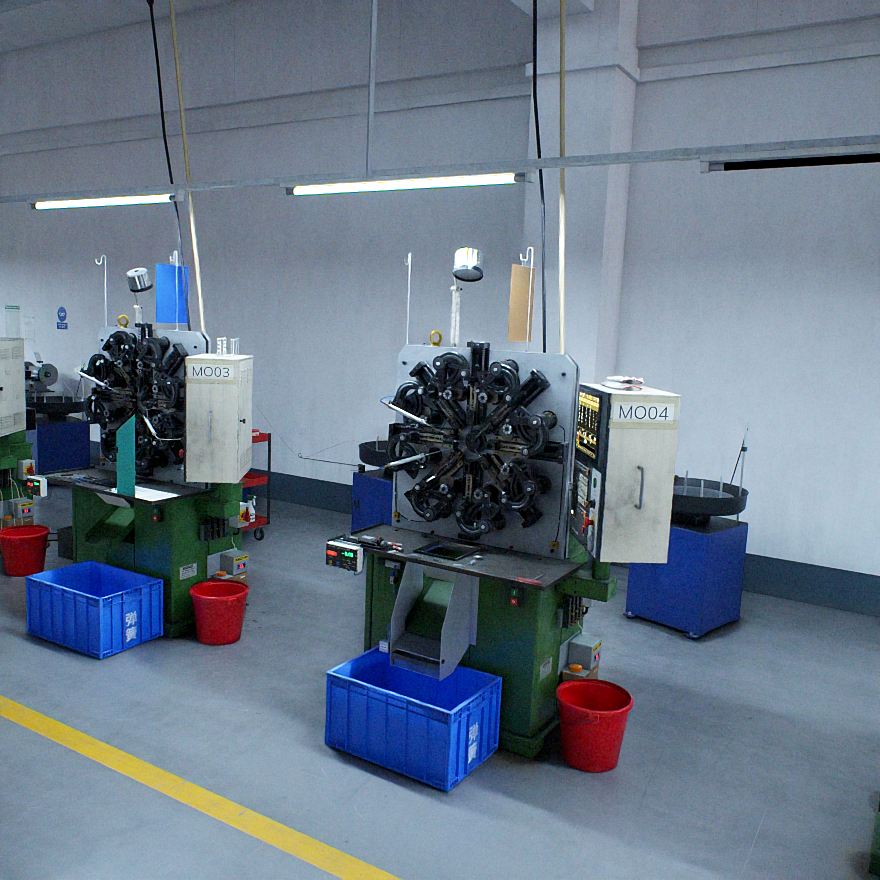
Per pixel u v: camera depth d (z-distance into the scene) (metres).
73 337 9.259
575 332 5.724
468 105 6.444
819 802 3.142
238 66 7.531
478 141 6.429
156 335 4.601
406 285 6.901
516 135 6.260
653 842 2.851
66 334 9.319
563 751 3.362
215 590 4.577
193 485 4.562
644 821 2.971
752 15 5.268
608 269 5.693
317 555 6.117
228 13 7.532
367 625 3.764
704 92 5.529
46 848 2.681
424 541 3.633
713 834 2.912
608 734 3.240
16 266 9.682
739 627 4.991
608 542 2.954
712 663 4.427
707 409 5.719
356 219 7.100
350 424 7.348
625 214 5.864
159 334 4.587
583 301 5.672
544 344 3.507
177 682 3.922
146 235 8.482
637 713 3.809
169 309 4.544
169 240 8.314
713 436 5.716
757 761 3.426
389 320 7.024
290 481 7.783
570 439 3.391
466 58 6.337
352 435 7.348
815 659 4.544
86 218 8.946
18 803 2.916
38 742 3.329
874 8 4.919
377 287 7.055
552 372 3.387
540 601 3.306
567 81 5.581
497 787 3.149
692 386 5.758
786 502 5.510
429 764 3.137
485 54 6.252
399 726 3.197
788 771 3.357
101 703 3.681
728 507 4.724
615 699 3.444
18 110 9.267
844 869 2.751
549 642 3.437
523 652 3.356
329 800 3.016
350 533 3.583
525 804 3.045
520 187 6.284
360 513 6.079
